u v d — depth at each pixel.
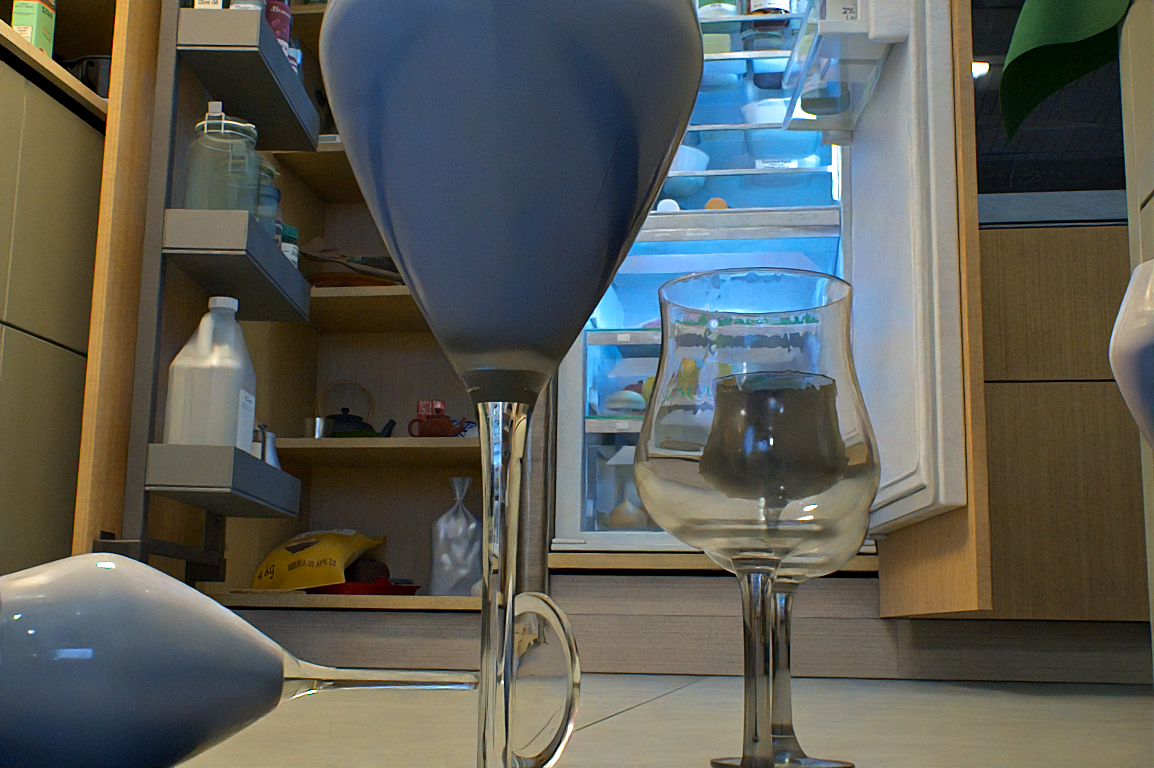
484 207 0.290
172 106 2.118
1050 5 1.533
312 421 2.826
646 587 2.434
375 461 2.957
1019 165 2.419
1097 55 1.610
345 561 2.730
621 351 2.712
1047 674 2.310
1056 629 2.321
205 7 2.163
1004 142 2.582
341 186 3.083
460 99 0.285
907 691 1.784
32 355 2.110
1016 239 2.397
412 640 2.479
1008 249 2.396
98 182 2.317
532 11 0.282
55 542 2.170
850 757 0.745
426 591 3.010
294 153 2.876
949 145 1.861
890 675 2.347
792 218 2.563
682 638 2.409
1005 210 2.409
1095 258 2.371
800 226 2.533
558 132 0.287
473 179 0.289
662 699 1.423
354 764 0.657
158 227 2.082
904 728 1.007
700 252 2.739
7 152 2.048
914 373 1.870
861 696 1.592
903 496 1.969
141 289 2.065
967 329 1.795
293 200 2.999
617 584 2.443
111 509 2.034
